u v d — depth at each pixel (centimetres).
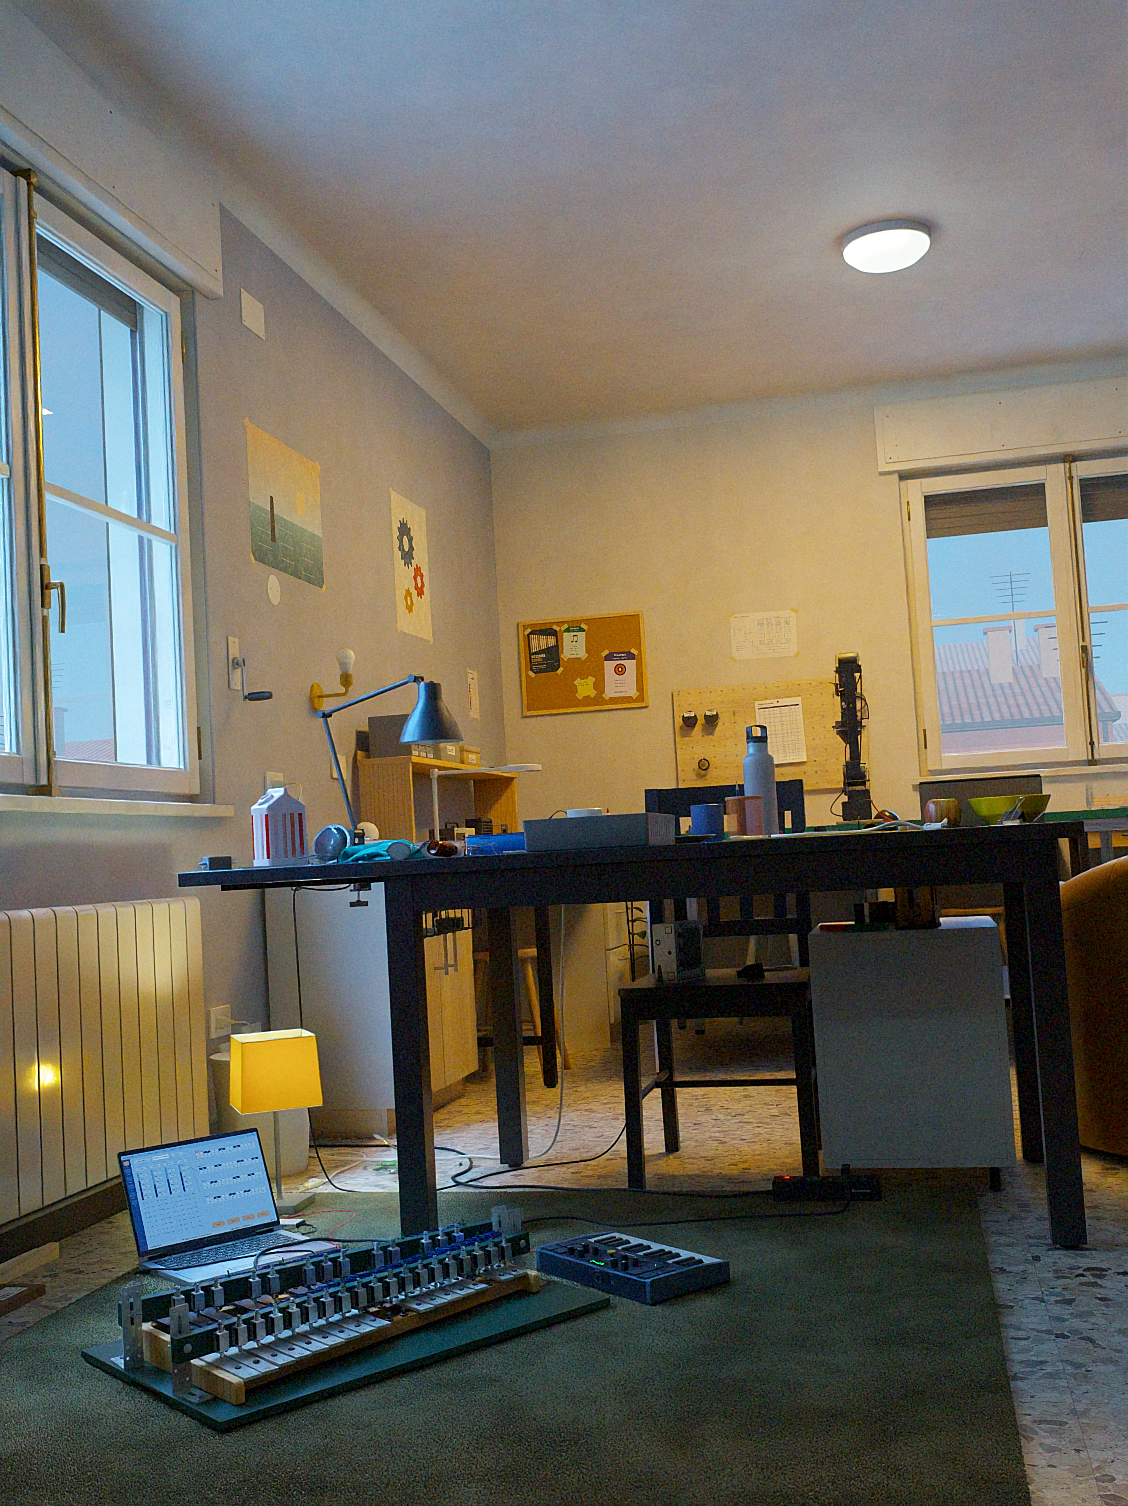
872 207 482.8
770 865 283.3
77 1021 310.9
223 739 414.8
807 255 519.2
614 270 522.8
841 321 587.0
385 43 370.6
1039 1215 293.7
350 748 509.3
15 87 325.8
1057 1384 203.7
